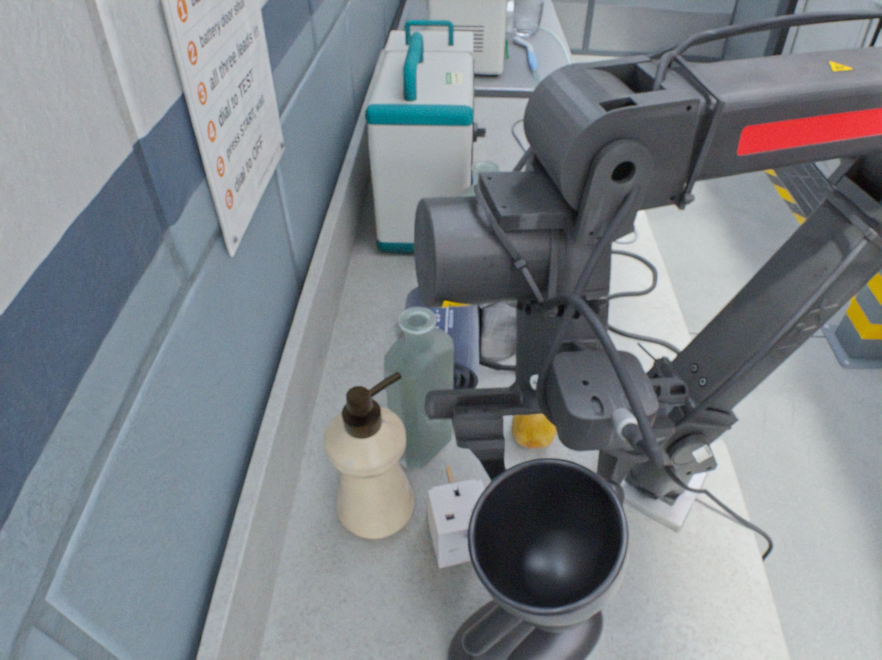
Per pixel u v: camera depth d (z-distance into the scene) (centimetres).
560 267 33.2
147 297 34.9
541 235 32.5
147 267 34.8
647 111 27.2
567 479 37.4
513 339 74.4
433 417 38.0
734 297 45.8
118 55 30.2
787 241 42.7
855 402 176.8
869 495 153.2
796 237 42.0
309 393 64.3
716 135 29.3
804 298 40.7
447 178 77.3
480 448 36.0
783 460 162.2
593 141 27.7
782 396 178.9
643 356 72.7
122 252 31.9
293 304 67.6
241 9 45.6
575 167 28.5
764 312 43.2
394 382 47.6
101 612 29.8
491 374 70.6
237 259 49.8
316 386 67.5
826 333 198.0
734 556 54.1
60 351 26.7
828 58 31.2
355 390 46.0
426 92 74.4
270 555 51.0
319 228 78.2
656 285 81.6
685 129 28.3
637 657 47.9
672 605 51.0
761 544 144.3
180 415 39.8
